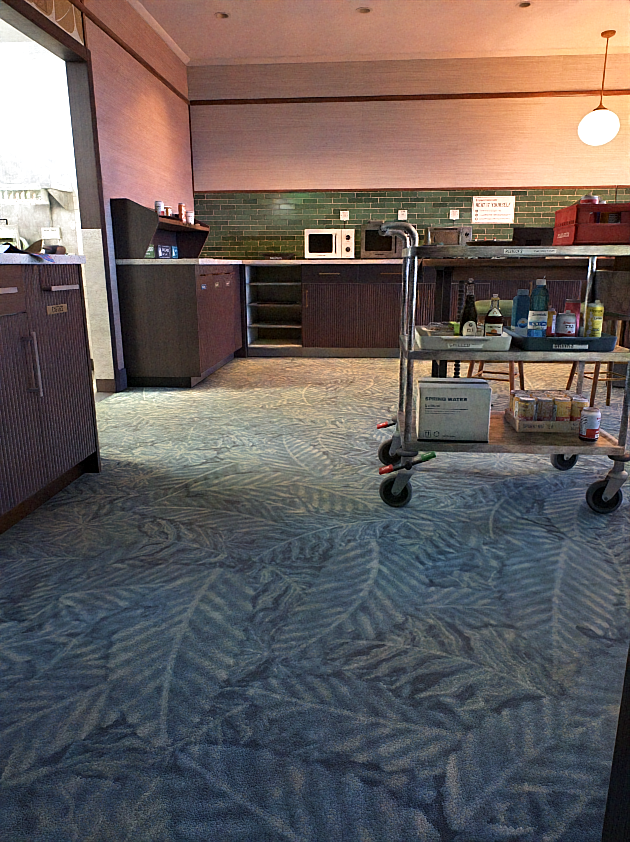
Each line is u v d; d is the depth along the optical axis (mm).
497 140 5798
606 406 3859
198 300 4355
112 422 3505
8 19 3135
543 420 2351
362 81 5764
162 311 4348
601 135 5244
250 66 5808
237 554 1908
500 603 1629
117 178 4304
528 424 2352
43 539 2016
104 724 1205
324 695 1284
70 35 3574
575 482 2525
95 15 3920
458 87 5712
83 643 1462
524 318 2392
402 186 5968
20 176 4867
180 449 2991
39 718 1221
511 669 1364
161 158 5198
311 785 1062
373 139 5883
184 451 2959
